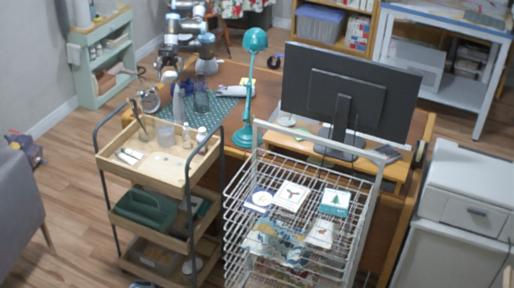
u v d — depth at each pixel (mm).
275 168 2113
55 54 3298
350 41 4466
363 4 4192
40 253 2537
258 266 2072
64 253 2554
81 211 2814
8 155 2085
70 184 2991
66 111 3572
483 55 3973
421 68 3582
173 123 2167
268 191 1902
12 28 2846
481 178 1899
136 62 4271
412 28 4419
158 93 2499
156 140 2153
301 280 2023
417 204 2055
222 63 2702
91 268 2490
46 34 3153
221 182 2205
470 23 3100
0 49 2804
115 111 2025
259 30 2232
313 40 4547
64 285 2387
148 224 2132
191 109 2395
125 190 2981
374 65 1781
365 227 2027
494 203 1807
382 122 1902
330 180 2035
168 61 2204
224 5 3975
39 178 3015
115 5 3493
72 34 3293
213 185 2408
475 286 2039
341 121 1939
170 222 2183
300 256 1812
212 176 2374
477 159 1997
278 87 2600
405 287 2216
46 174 3050
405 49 3739
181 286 2264
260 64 4332
